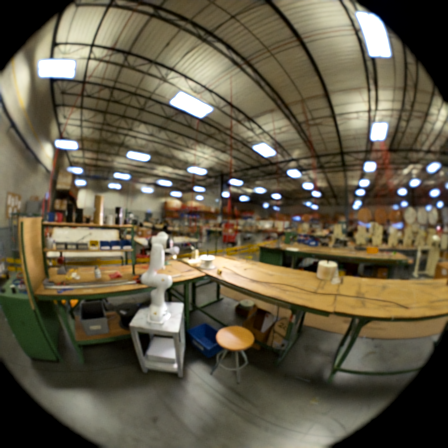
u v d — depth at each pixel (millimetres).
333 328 1440
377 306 628
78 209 1140
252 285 1474
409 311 333
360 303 768
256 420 419
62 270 1140
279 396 644
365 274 2263
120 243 1512
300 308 1015
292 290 1289
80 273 1234
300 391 632
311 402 444
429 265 1209
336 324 1505
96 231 2896
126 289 1161
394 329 730
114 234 3122
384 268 1808
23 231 575
